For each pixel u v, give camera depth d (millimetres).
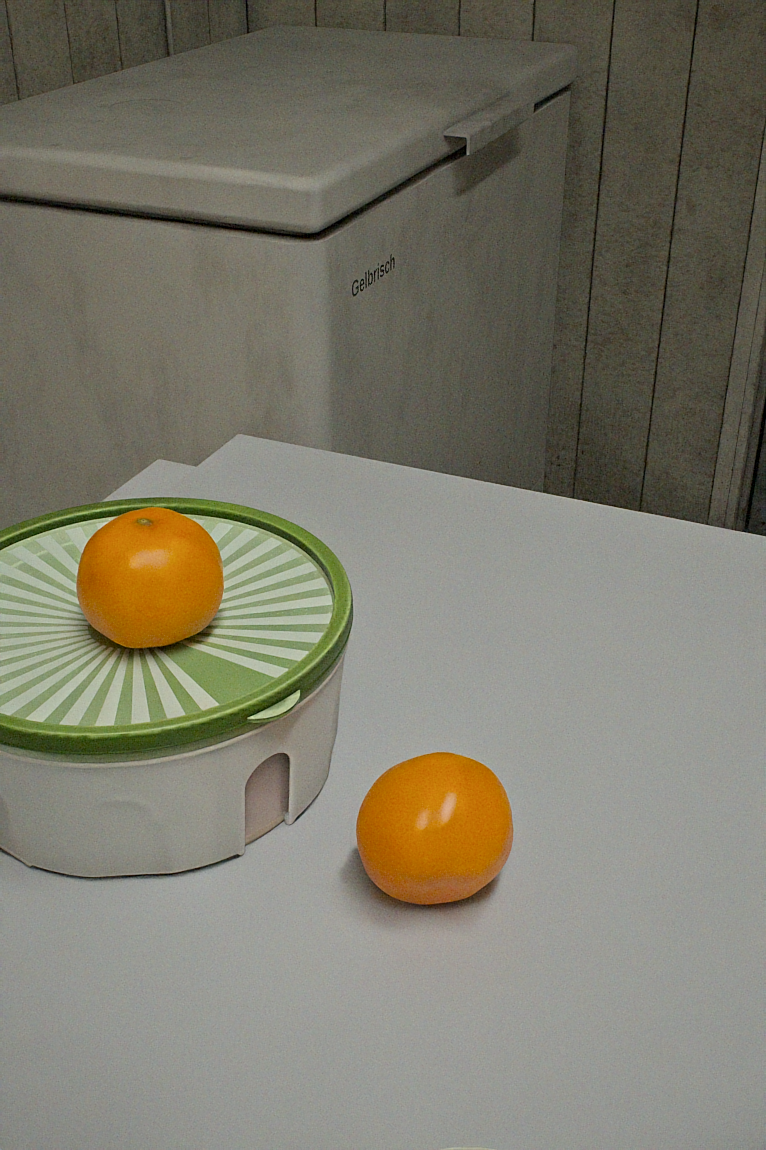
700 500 2274
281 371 1356
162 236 1336
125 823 485
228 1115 414
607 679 619
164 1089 422
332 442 1408
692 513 2292
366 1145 404
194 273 1342
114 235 1360
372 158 1343
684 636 651
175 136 1397
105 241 1368
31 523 589
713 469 2236
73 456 1535
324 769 542
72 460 1539
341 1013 449
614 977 462
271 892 499
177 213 1318
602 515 761
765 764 565
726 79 1927
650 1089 422
